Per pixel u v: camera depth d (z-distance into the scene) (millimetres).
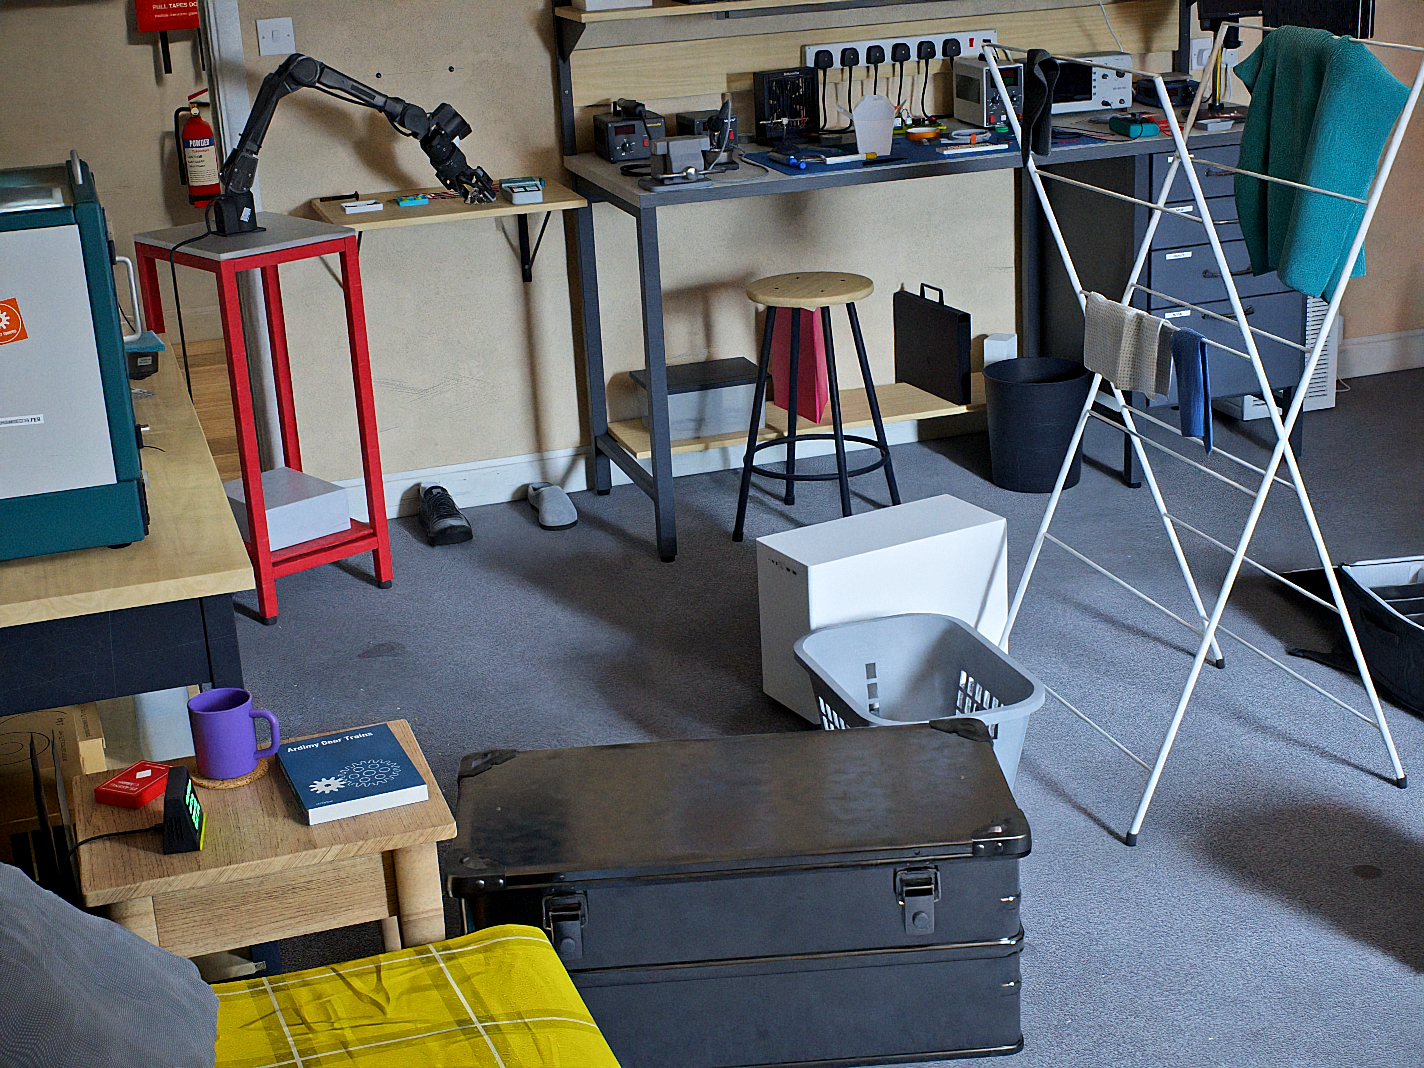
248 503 4715
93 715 3604
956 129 5430
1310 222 3589
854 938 2934
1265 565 4839
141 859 2496
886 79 5603
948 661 3918
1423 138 6179
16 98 7185
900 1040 2991
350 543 4911
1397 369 6372
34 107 7212
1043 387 5310
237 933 2539
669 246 5550
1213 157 5198
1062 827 3659
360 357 4812
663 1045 2973
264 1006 2397
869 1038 2987
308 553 4858
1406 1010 3059
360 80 5175
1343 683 4182
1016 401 5343
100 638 2735
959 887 2917
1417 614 4070
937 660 3935
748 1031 2973
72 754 3265
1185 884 3446
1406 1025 3022
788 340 5520
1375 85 3486
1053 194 5675
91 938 2141
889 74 5559
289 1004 2399
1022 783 3831
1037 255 5795
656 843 2925
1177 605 4630
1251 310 5322
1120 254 5368
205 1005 2217
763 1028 2973
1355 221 3573
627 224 5496
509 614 4793
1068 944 3285
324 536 4923
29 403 2733
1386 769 3808
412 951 2528
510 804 3066
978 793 3021
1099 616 4592
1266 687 4183
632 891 2892
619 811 3026
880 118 5024
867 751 3175
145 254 4790
